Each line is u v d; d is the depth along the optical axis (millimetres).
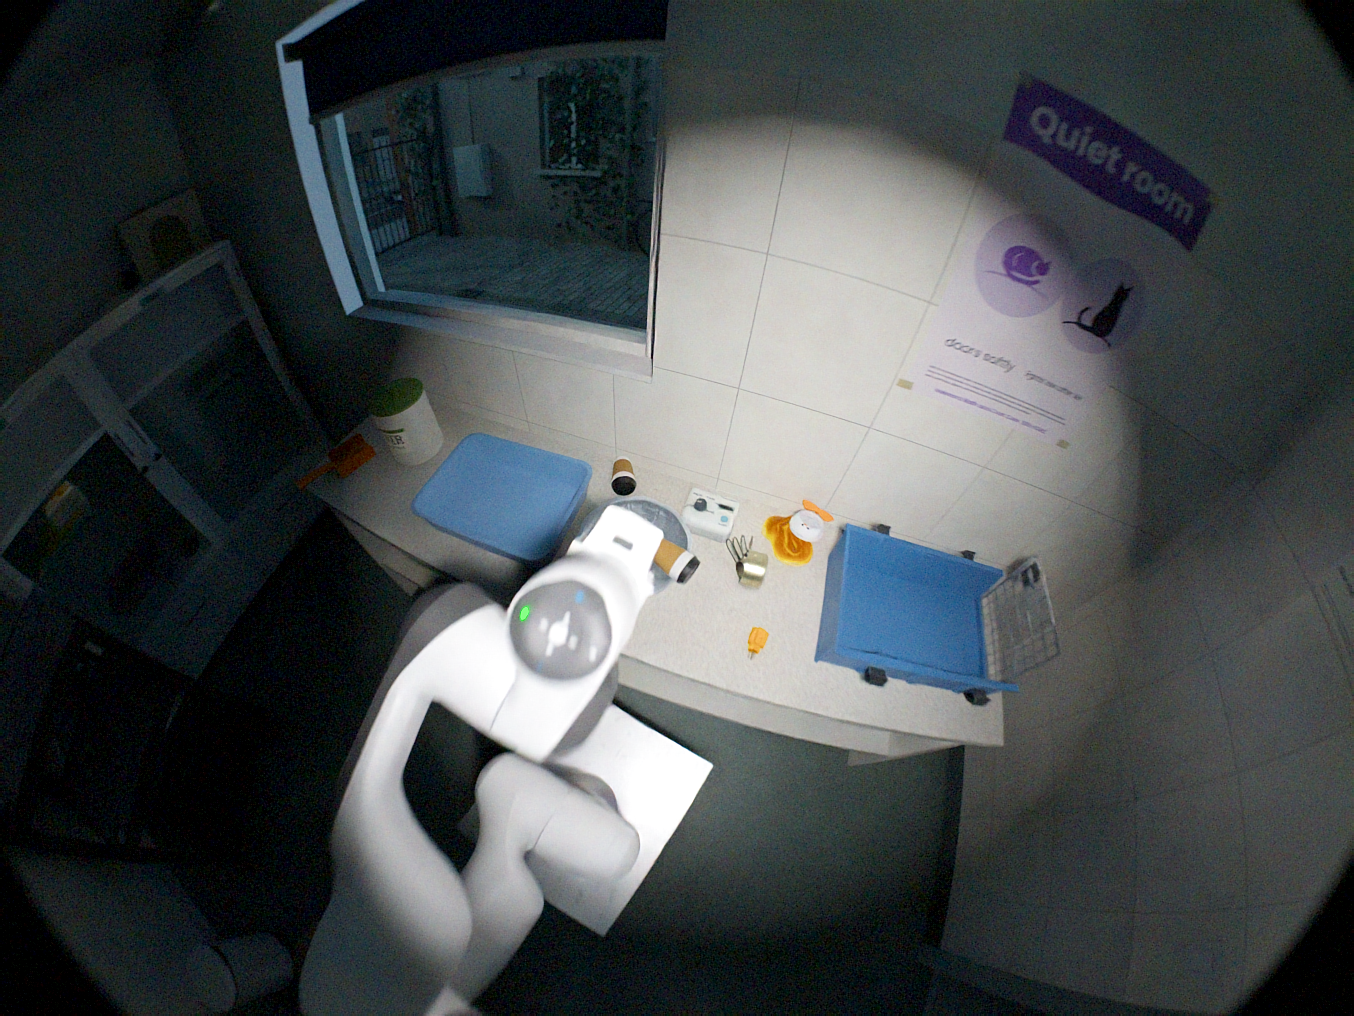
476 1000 562
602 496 1053
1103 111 256
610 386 968
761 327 738
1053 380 569
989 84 318
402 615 1544
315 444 1600
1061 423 613
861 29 334
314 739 1080
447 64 522
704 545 977
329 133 707
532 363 994
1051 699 899
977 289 534
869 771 1264
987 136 372
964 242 495
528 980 659
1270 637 261
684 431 994
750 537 1003
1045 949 362
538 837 380
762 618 855
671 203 619
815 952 778
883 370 708
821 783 1241
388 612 1540
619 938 818
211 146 658
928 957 667
